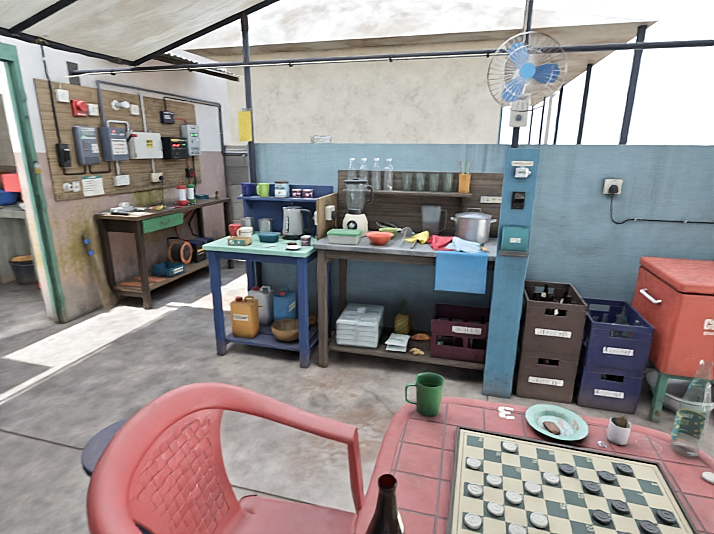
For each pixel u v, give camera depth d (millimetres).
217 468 1115
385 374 2698
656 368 2233
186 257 4407
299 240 2867
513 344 2350
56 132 3228
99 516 766
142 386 2541
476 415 1134
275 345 2823
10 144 4877
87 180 3525
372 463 1931
